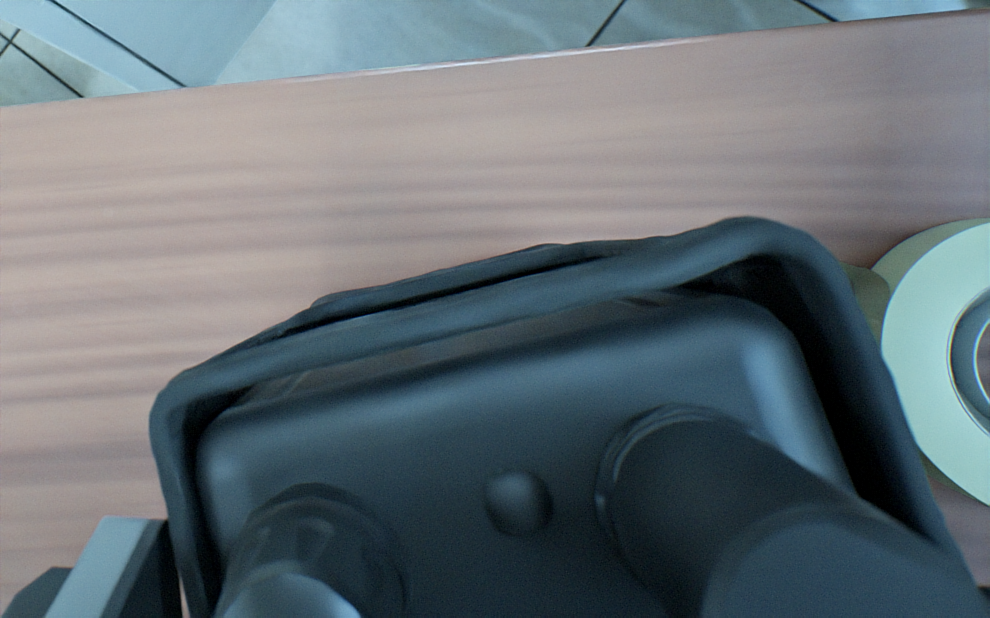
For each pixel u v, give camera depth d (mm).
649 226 263
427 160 274
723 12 977
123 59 785
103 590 114
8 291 289
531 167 269
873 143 257
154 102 288
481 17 1013
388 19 1027
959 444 230
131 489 276
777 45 263
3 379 286
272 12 1048
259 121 283
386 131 277
